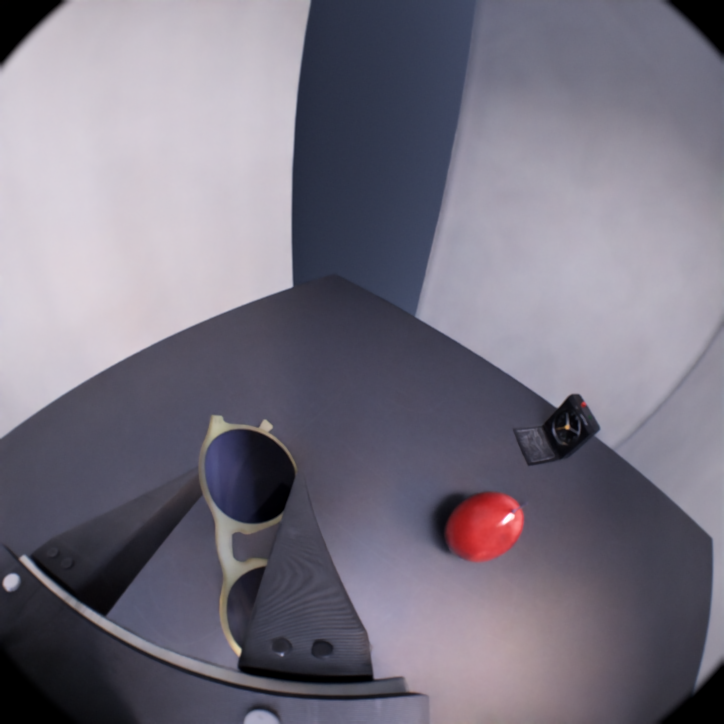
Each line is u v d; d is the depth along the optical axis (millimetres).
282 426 310
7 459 118
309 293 572
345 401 354
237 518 94
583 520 224
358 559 202
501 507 165
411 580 188
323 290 590
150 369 342
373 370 406
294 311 509
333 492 255
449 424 341
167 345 390
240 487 104
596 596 139
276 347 421
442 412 356
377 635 143
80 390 272
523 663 101
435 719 66
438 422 342
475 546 162
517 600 161
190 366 362
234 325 455
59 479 159
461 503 204
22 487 113
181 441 265
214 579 159
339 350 433
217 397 327
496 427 343
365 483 267
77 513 144
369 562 201
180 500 82
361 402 355
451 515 203
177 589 138
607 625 102
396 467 286
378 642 138
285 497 115
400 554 209
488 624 146
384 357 433
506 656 113
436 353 457
